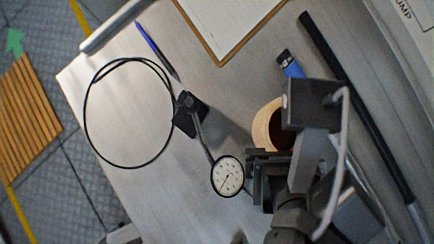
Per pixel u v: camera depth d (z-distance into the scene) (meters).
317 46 0.477
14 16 1.405
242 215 0.467
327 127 0.251
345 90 0.210
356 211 0.215
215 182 0.397
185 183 0.471
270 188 0.350
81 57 0.487
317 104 0.255
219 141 0.476
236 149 0.475
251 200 0.469
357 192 0.212
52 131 1.330
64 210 1.328
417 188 0.469
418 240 0.462
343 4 0.463
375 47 0.444
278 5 0.490
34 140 1.353
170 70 0.475
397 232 0.464
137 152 0.475
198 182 0.471
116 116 0.479
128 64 0.486
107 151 0.475
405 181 0.449
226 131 0.477
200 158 0.474
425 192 0.469
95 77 0.482
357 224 0.217
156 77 0.484
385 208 0.467
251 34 0.487
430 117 0.399
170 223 0.466
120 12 0.470
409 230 0.464
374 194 0.447
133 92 0.482
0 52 1.388
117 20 0.474
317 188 0.265
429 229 0.438
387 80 0.457
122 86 0.483
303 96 0.257
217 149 0.475
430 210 0.466
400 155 0.474
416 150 0.471
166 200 0.469
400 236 0.463
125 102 0.481
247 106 0.480
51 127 1.331
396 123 0.478
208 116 0.479
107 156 0.474
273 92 0.482
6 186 1.334
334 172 0.256
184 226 0.466
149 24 0.491
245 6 0.487
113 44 0.489
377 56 0.451
